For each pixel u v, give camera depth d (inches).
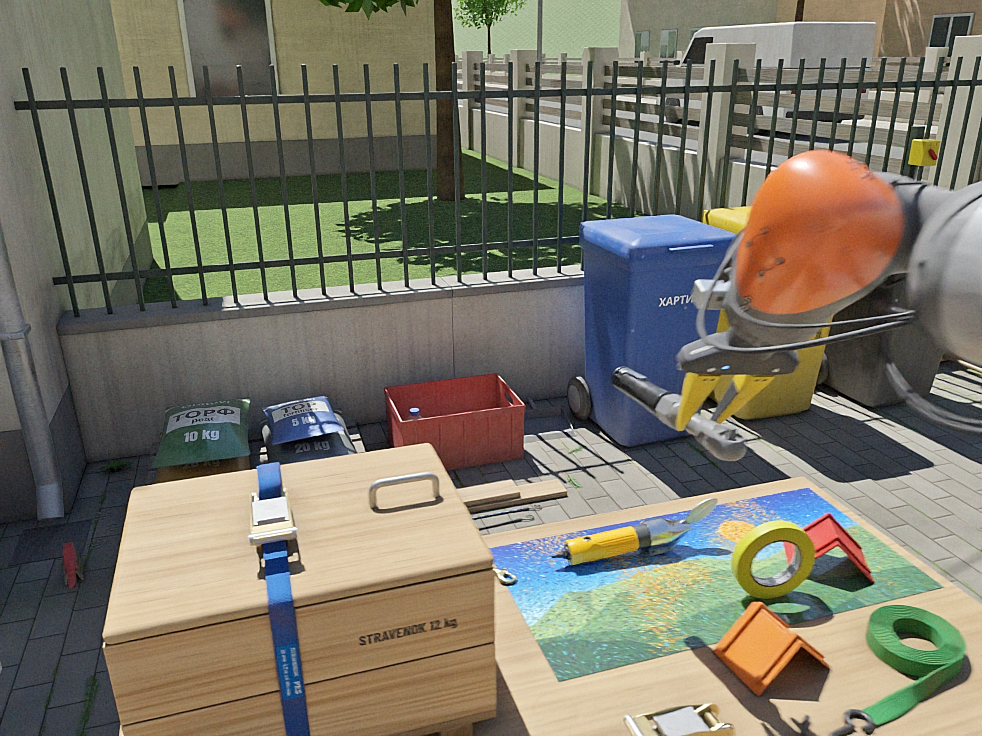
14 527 109.14
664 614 45.55
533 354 143.94
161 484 40.36
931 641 43.23
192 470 108.09
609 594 47.28
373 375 135.93
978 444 129.54
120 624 30.39
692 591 47.48
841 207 25.72
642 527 50.49
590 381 135.35
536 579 48.70
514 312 139.82
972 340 21.90
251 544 33.12
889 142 154.97
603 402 131.83
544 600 46.82
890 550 51.20
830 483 118.25
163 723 32.10
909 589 47.47
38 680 82.18
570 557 49.43
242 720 33.22
